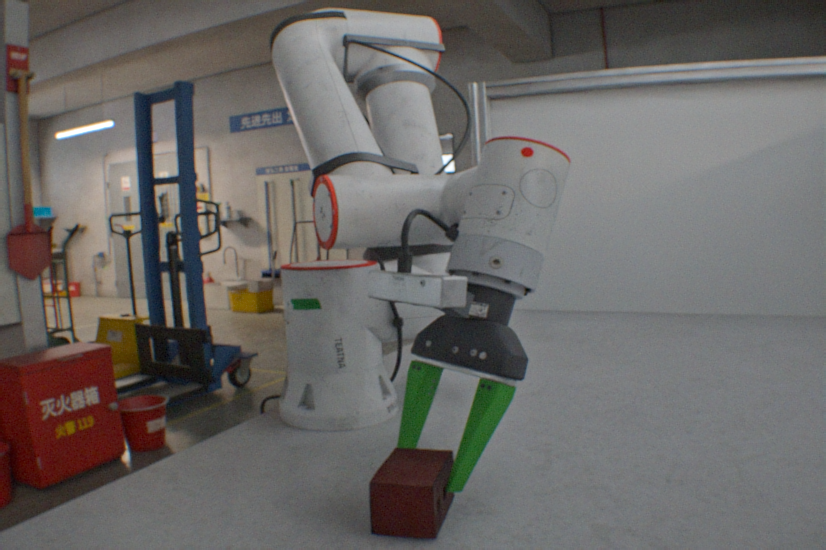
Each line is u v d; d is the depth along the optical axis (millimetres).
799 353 910
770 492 456
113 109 8066
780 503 435
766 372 816
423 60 814
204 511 480
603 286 1419
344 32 774
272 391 3469
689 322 1235
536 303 1496
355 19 784
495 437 639
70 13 4571
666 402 720
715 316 1289
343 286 679
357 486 529
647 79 1271
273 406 3177
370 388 701
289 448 627
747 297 1279
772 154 1214
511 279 476
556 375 879
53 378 2120
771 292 1254
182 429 2817
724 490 470
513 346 464
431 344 517
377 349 722
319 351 685
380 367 729
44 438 2073
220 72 7085
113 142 8138
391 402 723
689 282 1332
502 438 635
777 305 1252
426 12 5267
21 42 2136
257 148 7003
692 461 537
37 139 8954
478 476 541
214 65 6735
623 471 529
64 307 7567
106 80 6952
